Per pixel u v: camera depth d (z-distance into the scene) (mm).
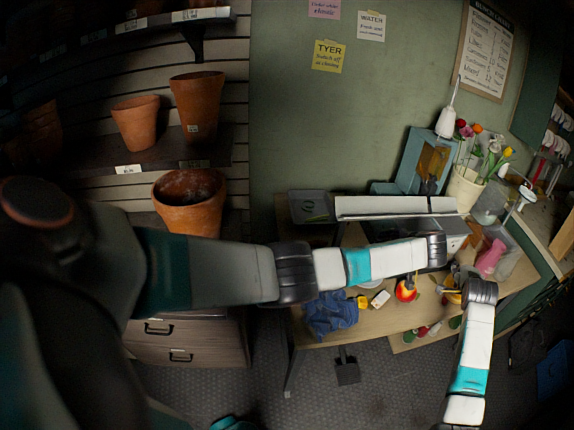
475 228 868
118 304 155
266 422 982
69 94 631
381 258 423
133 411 67
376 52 727
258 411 1027
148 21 373
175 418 160
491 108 868
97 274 137
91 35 350
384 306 676
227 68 712
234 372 1188
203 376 1147
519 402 823
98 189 916
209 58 680
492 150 663
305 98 829
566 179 1263
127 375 80
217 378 1149
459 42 669
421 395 1060
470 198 852
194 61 684
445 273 772
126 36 483
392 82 803
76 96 645
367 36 685
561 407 585
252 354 1282
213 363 1051
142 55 625
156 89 720
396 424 944
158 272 190
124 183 923
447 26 636
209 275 240
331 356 1292
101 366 67
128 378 79
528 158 1080
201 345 894
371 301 688
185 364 1056
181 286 209
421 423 922
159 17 373
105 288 143
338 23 656
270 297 307
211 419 963
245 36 655
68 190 894
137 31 417
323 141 946
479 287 376
